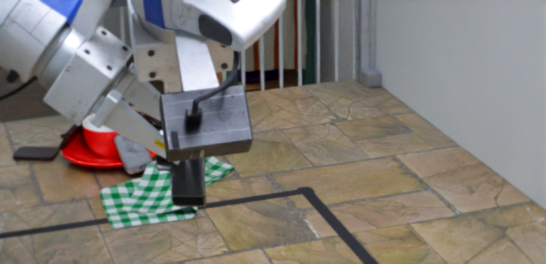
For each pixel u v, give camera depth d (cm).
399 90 201.0
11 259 145.4
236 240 150.2
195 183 108.0
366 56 209.4
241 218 156.5
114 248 148.3
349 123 190.8
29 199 163.3
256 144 182.4
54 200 162.9
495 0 163.4
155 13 91.4
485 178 168.1
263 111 196.9
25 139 185.9
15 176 171.3
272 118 193.6
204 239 150.6
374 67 210.0
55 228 154.0
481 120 172.4
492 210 157.5
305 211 158.4
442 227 152.8
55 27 105.9
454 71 179.2
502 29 162.5
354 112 195.8
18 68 106.9
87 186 167.5
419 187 165.5
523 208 157.9
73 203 161.8
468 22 172.4
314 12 431.3
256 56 416.5
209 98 87.1
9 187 167.4
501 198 161.3
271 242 149.5
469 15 171.8
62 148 174.5
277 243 149.2
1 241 150.4
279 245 148.6
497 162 169.1
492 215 156.0
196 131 86.2
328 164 174.2
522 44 157.6
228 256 145.9
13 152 180.6
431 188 165.0
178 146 85.6
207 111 86.7
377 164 173.9
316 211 158.3
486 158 172.4
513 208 158.0
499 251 145.7
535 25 153.5
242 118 86.9
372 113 195.2
